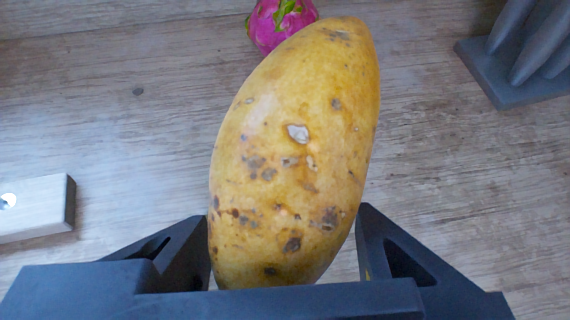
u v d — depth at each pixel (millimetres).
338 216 106
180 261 98
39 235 303
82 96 383
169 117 372
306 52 106
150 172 340
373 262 103
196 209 323
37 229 293
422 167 349
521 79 374
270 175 98
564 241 315
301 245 102
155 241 108
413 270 105
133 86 391
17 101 379
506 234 317
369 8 465
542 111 388
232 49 422
